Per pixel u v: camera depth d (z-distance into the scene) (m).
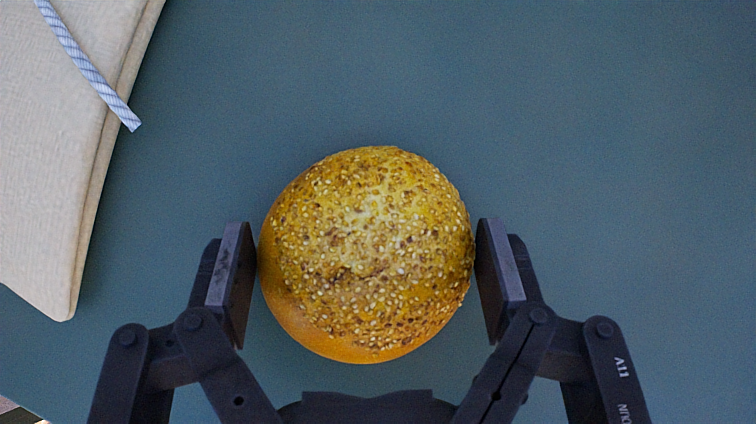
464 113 0.185
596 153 0.184
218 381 0.106
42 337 0.182
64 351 0.181
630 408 0.103
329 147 0.185
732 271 0.179
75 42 0.152
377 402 0.110
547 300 0.180
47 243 0.159
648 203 0.182
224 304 0.131
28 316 0.182
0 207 0.157
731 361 0.176
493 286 0.143
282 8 0.190
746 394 0.174
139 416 0.107
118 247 0.184
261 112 0.187
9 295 0.183
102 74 0.160
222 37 0.190
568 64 0.186
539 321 0.123
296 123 0.186
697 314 0.178
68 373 0.180
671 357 0.177
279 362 0.180
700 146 0.183
